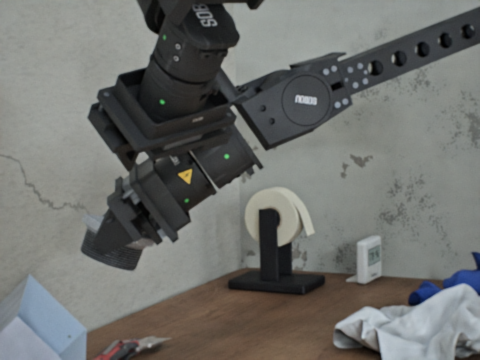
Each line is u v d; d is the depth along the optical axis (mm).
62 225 1591
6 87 1470
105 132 957
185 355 1482
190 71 903
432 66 1884
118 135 960
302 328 1603
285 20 1996
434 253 1923
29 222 1523
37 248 1540
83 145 1633
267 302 1771
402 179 1933
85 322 1647
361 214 1976
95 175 1662
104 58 1674
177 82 912
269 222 1840
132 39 1742
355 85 1106
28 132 1516
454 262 1908
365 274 1869
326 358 1446
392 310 1564
